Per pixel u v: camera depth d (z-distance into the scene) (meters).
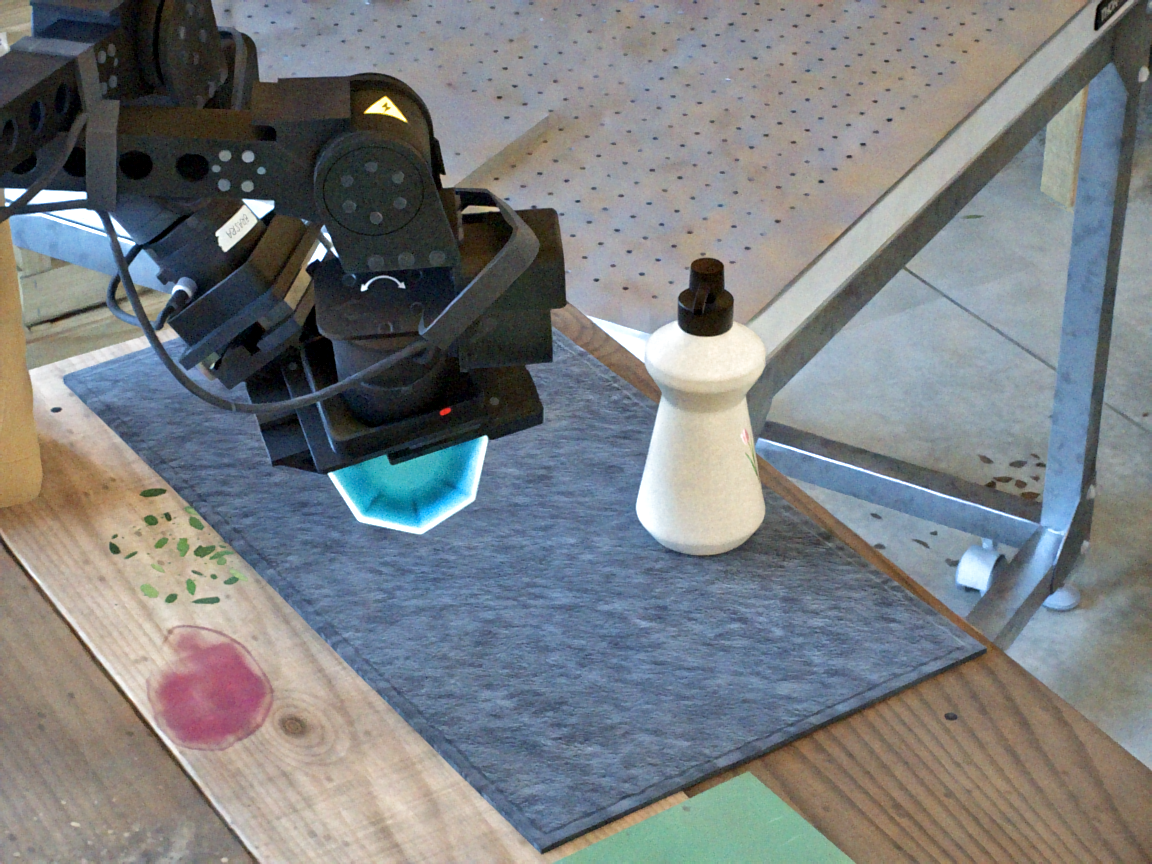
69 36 1.380
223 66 1.488
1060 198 3.868
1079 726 1.498
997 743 1.486
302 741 1.490
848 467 3.127
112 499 1.681
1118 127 2.753
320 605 1.583
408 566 1.615
